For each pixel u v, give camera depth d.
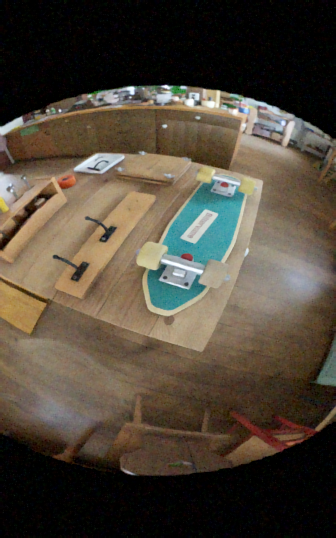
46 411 0.899
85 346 1.105
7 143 1.468
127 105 0.981
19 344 1.091
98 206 0.539
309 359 1.033
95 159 0.641
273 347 1.086
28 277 0.458
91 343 1.113
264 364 1.046
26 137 1.399
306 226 1.446
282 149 2.166
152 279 0.442
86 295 0.440
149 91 1.700
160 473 0.185
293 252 1.339
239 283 1.249
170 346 1.109
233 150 1.293
